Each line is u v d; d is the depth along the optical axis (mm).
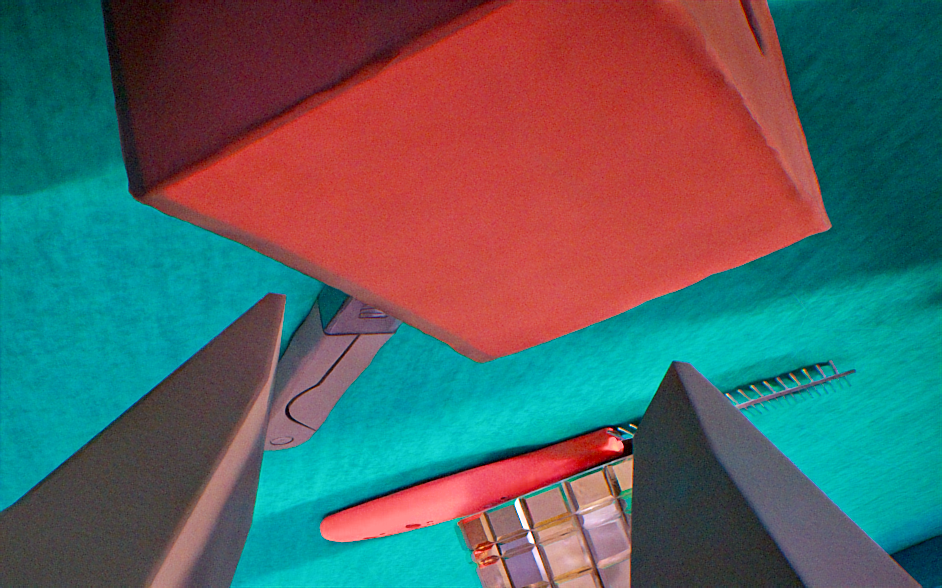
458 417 360
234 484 83
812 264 289
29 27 160
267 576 545
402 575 600
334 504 437
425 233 129
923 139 235
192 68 108
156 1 111
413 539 520
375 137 108
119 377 284
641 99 110
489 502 417
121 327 257
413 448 384
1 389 279
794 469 87
